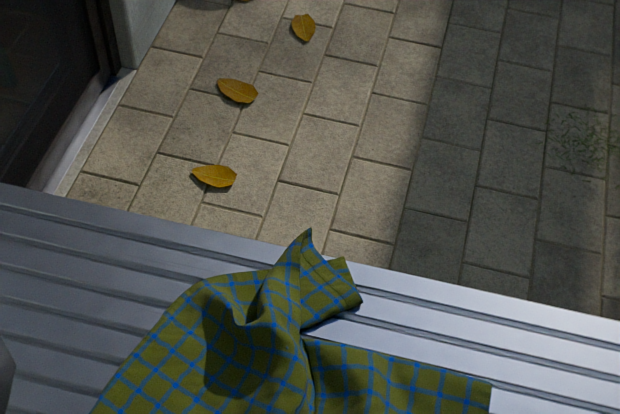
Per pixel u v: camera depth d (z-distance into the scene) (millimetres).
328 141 1968
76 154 1912
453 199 1873
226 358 818
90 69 1957
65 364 811
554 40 2221
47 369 807
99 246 898
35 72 1694
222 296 834
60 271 877
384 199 1866
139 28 2049
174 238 908
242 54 2144
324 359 801
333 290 859
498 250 1790
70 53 1923
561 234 1823
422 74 2121
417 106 2050
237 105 2030
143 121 1988
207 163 1915
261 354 792
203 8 2251
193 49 2149
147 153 1925
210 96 2046
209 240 908
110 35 1981
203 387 797
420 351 834
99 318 845
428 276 1743
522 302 873
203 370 809
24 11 1591
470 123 2021
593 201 1883
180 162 1912
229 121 1997
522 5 2307
